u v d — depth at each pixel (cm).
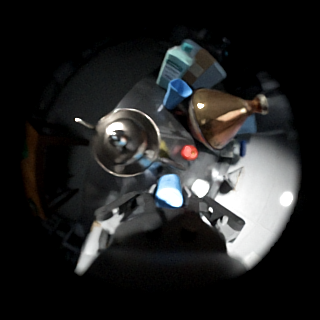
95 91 64.1
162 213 5.4
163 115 23.2
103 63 47.5
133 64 69.2
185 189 11.0
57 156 56.6
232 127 13.7
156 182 26.3
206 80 18.0
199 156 30.9
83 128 71.5
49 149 45.6
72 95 47.1
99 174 19.5
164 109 23.0
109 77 64.6
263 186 13.5
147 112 21.5
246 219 14.0
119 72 67.3
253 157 22.4
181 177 29.4
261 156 17.9
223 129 15.0
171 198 10.2
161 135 24.2
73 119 60.9
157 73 19.0
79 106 60.0
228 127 14.1
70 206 70.8
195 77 19.2
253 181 19.1
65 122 54.9
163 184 12.9
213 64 9.7
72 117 59.2
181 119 25.5
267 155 14.6
